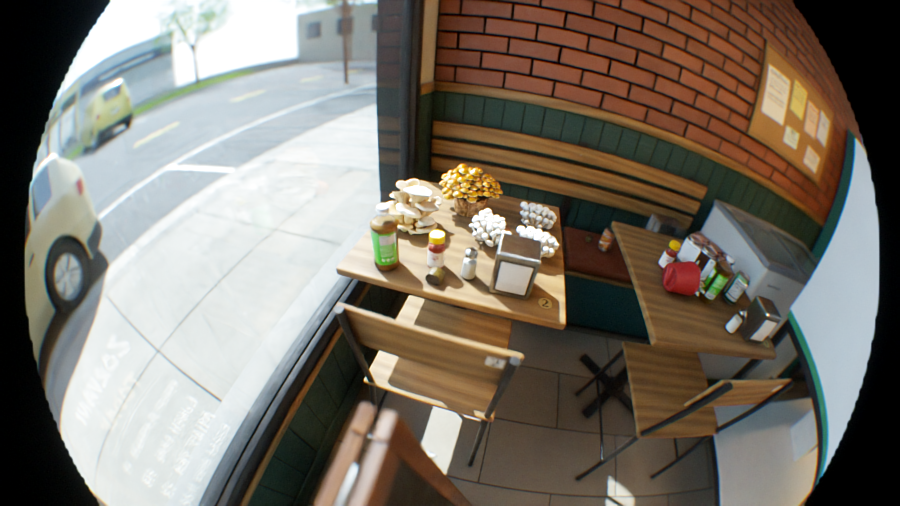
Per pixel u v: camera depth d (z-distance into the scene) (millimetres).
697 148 1121
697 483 815
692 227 1386
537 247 664
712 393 460
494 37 1113
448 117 1413
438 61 1243
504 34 1093
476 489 921
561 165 1389
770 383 409
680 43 855
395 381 807
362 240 843
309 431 814
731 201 1204
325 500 234
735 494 556
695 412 712
